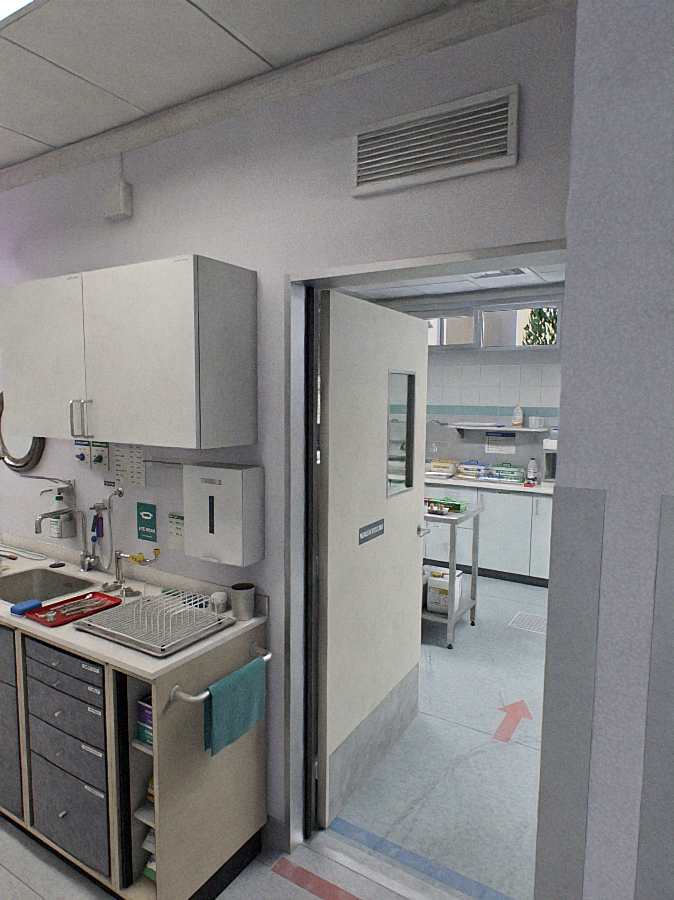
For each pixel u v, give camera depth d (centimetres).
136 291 189.0
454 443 602.0
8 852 212.8
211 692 172.1
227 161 202.8
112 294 195.4
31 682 201.6
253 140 196.1
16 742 210.5
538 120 148.0
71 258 253.2
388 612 265.2
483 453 586.6
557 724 63.6
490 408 579.0
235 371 193.5
